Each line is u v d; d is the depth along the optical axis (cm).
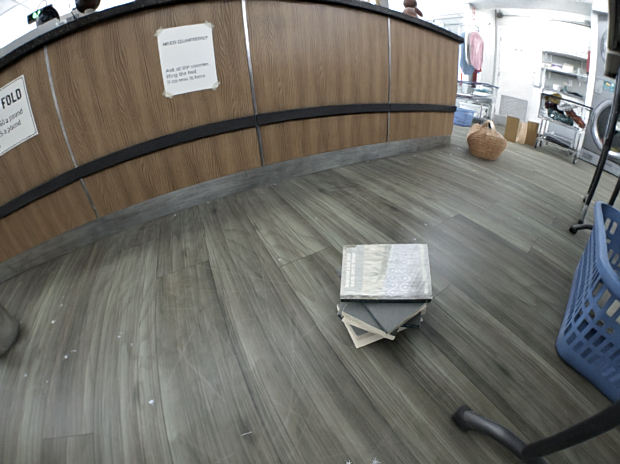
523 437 20.2
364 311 40.9
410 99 128.5
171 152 85.5
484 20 242.1
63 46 41.4
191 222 89.1
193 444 27.1
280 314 50.9
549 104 159.8
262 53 81.6
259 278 61.0
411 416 29.8
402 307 38.0
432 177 111.6
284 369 39.9
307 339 45.2
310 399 34.7
